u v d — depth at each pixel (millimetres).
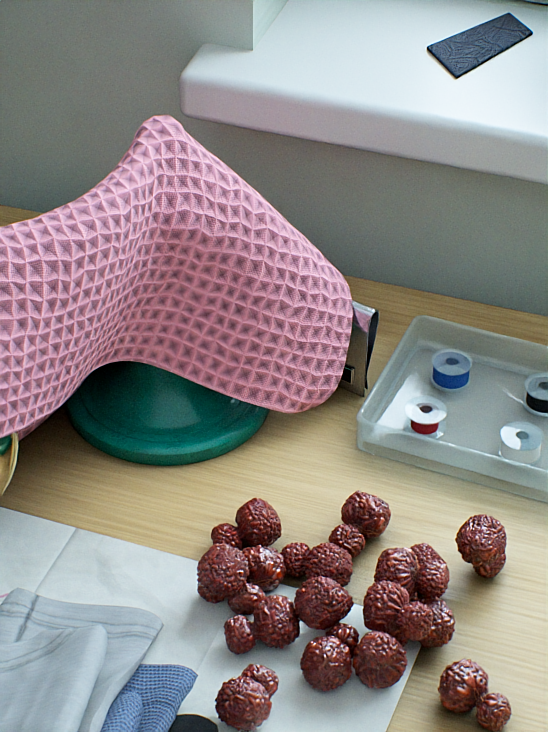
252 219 831
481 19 985
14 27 996
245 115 939
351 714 750
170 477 861
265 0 958
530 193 953
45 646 757
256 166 1000
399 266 1009
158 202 803
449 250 992
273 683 747
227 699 733
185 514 842
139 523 837
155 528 834
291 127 934
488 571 804
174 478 861
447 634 767
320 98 921
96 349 809
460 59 946
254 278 840
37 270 746
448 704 744
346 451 877
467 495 854
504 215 967
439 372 903
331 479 861
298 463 870
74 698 705
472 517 800
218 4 945
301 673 767
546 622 792
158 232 809
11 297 740
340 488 857
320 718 748
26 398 763
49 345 762
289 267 848
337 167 983
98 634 746
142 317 836
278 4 983
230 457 873
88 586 804
